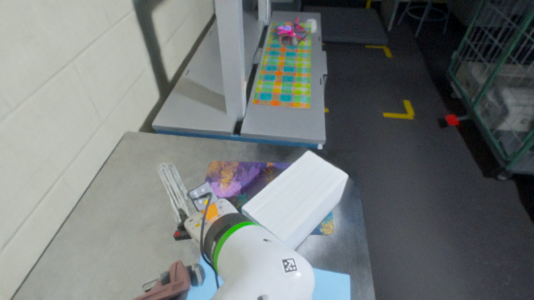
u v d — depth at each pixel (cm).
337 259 66.7
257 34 152.3
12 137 59.3
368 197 175.5
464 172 189.0
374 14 359.3
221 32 84.0
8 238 60.4
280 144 99.2
